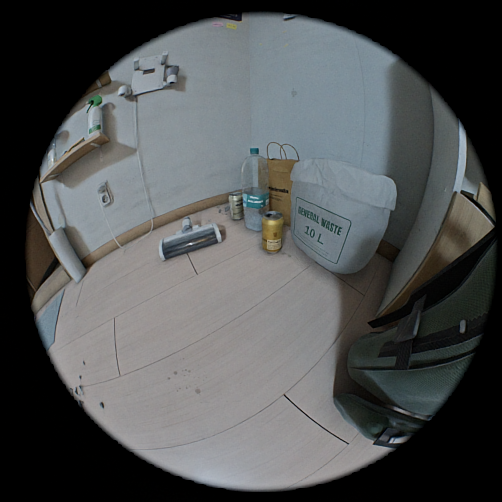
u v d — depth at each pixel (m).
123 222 0.499
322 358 0.209
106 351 0.154
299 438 0.087
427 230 0.149
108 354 0.151
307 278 0.372
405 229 0.323
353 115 0.277
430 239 0.125
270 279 0.375
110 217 0.433
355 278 0.359
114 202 0.421
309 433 0.092
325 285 0.350
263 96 0.481
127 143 0.327
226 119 0.566
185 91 0.335
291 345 0.238
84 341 0.133
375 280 0.344
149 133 0.376
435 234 0.109
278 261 0.428
